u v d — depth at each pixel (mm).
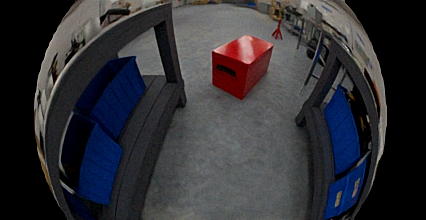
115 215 376
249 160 878
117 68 787
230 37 2177
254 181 784
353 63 235
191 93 1276
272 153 897
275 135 985
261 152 908
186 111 1146
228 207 688
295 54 1845
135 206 478
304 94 1271
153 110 787
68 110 163
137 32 390
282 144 933
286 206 634
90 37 238
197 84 1352
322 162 553
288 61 1712
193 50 1839
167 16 554
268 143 948
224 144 960
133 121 740
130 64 675
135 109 808
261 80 1389
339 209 151
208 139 987
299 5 3938
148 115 765
